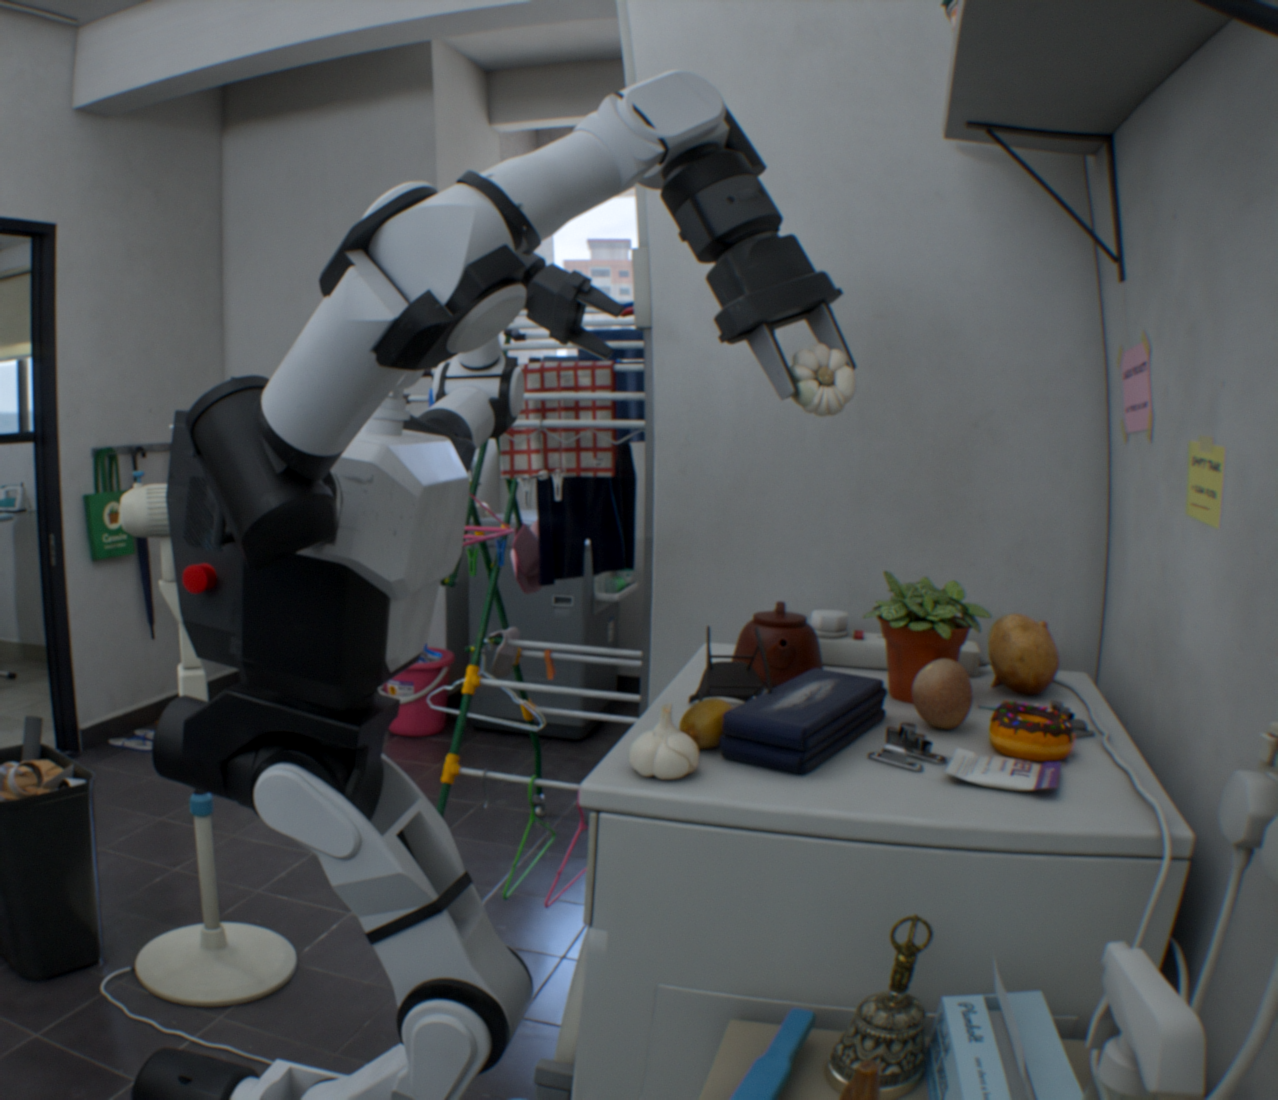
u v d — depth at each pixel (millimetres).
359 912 1204
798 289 748
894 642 1008
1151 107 736
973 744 859
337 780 1195
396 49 4035
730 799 782
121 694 4296
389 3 2938
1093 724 870
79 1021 2127
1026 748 785
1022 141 958
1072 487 1098
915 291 1167
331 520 969
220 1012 2193
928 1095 610
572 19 2856
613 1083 870
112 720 4240
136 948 2485
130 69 3476
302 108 4310
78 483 3972
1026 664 968
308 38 3103
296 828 1178
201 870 2342
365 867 1162
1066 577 1124
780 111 1200
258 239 4546
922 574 1236
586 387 2164
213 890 2355
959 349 1152
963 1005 631
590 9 2748
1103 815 643
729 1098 668
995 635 1012
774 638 1085
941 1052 609
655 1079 846
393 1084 1241
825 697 899
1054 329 1068
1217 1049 535
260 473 912
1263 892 506
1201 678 664
